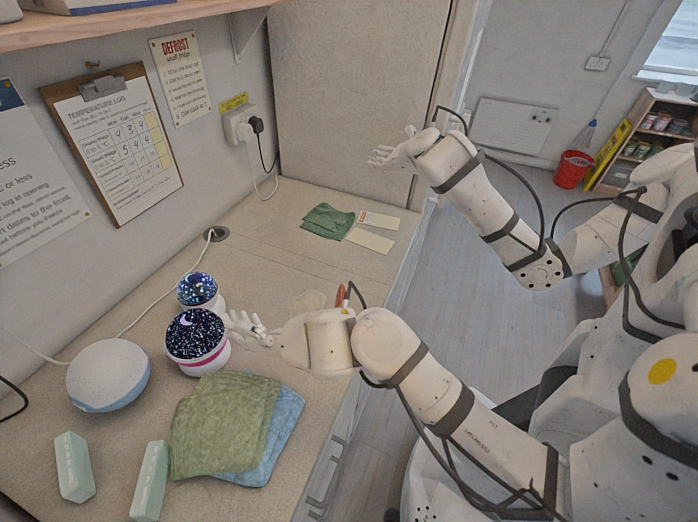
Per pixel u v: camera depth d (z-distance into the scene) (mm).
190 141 931
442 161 629
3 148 559
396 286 1126
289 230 1113
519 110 3113
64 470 537
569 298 2128
